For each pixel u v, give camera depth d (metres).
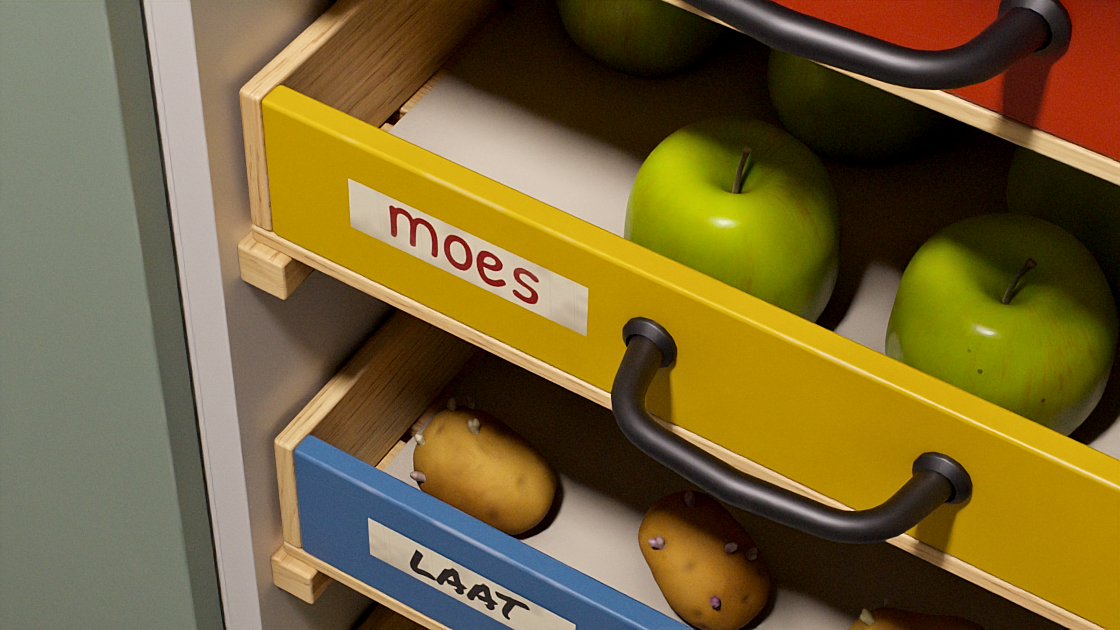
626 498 1.084
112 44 0.843
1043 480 0.775
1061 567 0.796
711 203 0.842
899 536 0.832
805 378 0.807
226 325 0.952
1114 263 0.887
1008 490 0.787
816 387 0.807
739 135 0.868
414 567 1.017
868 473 0.820
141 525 1.049
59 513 1.084
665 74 0.985
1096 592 0.795
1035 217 0.842
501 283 0.864
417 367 1.090
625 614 0.958
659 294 0.821
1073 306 0.814
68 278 0.954
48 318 0.982
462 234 0.859
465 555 0.990
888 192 0.945
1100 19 0.651
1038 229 0.835
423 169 0.852
